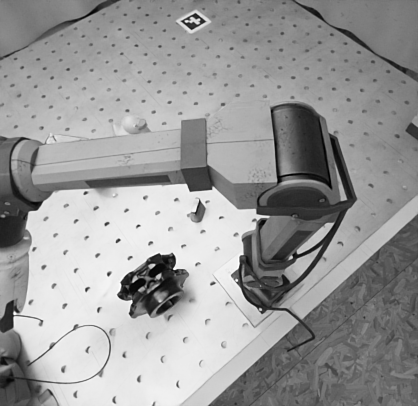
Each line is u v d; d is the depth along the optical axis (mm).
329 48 955
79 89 935
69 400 591
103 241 724
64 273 696
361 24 935
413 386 1259
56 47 1022
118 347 625
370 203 730
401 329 1349
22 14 976
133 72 954
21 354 629
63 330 645
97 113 891
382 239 695
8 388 537
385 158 779
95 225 742
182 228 727
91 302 666
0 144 296
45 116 896
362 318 1376
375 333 1348
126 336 633
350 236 698
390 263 1471
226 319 637
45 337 641
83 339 635
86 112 895
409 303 1392
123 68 964
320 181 257
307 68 928
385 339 1336
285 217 379
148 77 941
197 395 586
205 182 279
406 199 729
